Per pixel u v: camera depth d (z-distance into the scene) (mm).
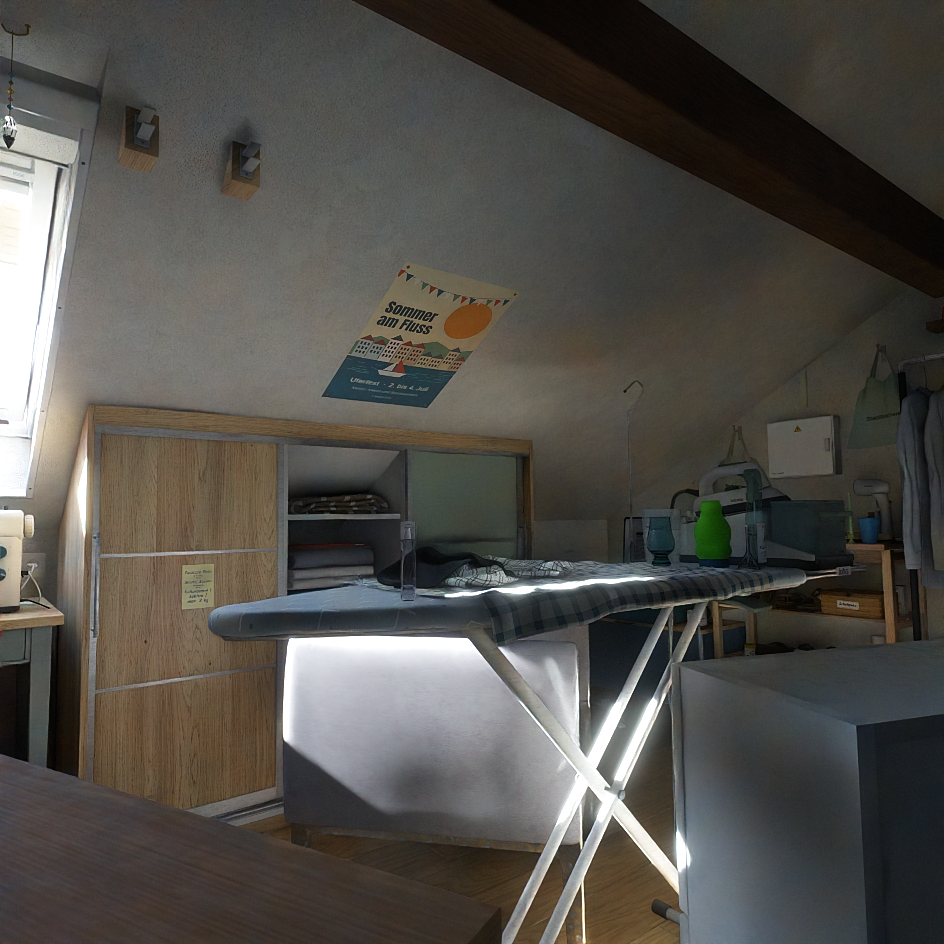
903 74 1820
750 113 1668
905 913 756
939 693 858
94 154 1327
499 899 1747
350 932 340
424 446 2571
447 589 1069
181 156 1385
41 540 2336
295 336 1933
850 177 2007
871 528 2591
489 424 2704
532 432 2876
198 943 333
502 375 2437
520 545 2851
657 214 1980
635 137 1563
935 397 2334
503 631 905
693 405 3152
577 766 1254
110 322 1684
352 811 1516
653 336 2536
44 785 538
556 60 1297
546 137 1629
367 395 2275
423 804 1484
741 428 3433
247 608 899
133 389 1908
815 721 786
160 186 1425
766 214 2138
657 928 1615
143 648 1973
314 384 2143
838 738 754
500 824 1449
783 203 1905
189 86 1276
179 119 1322
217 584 2113
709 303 2466
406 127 1490
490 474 2781
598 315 2312
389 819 1497
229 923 349
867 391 2914
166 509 2036
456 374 2341
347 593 1069
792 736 819
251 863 410
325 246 1696
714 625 3148
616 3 1365
